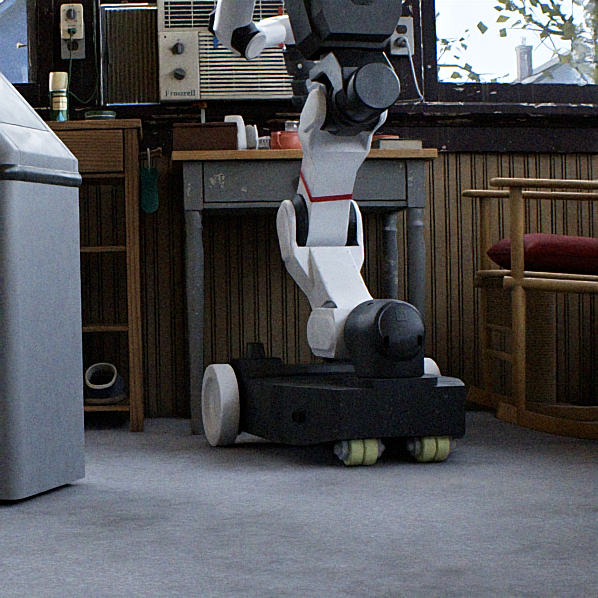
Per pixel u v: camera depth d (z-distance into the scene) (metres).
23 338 2.908
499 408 3.758
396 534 2.509
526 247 3.825
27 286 2.922
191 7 4.488
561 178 4.624
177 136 4.085
